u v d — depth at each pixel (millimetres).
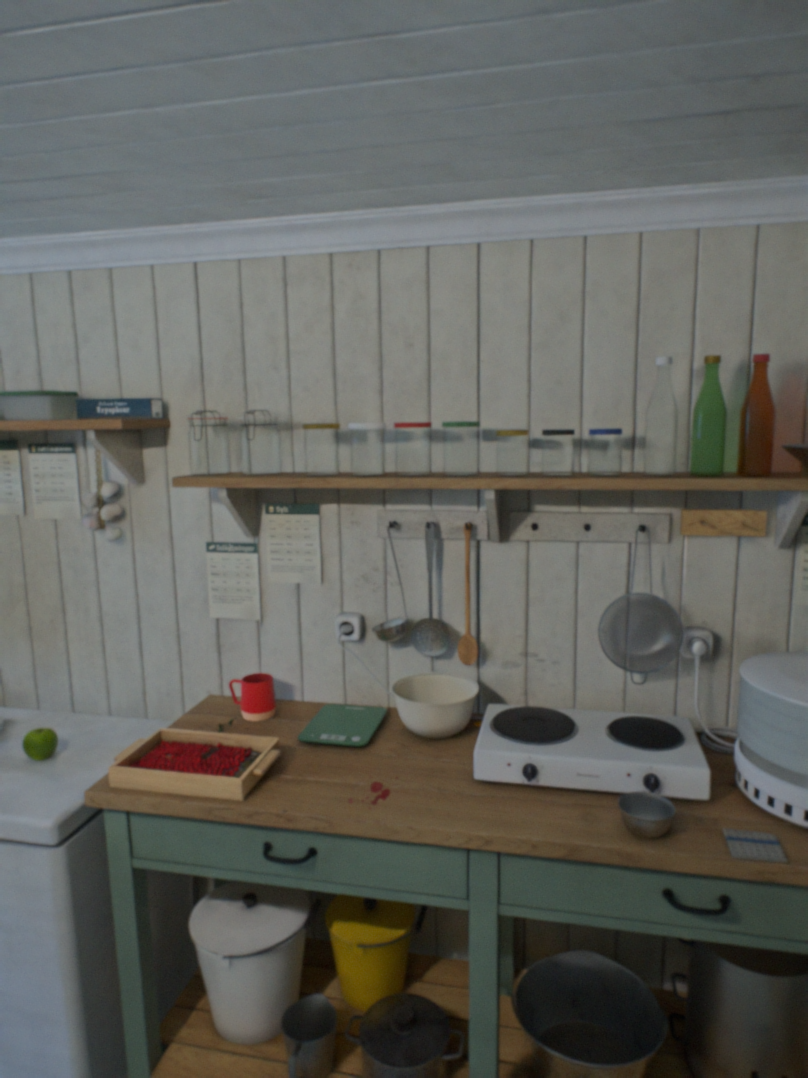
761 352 1596
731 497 1660
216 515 1942
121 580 2036
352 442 1827
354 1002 1810
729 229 1569
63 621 2102
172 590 2007
